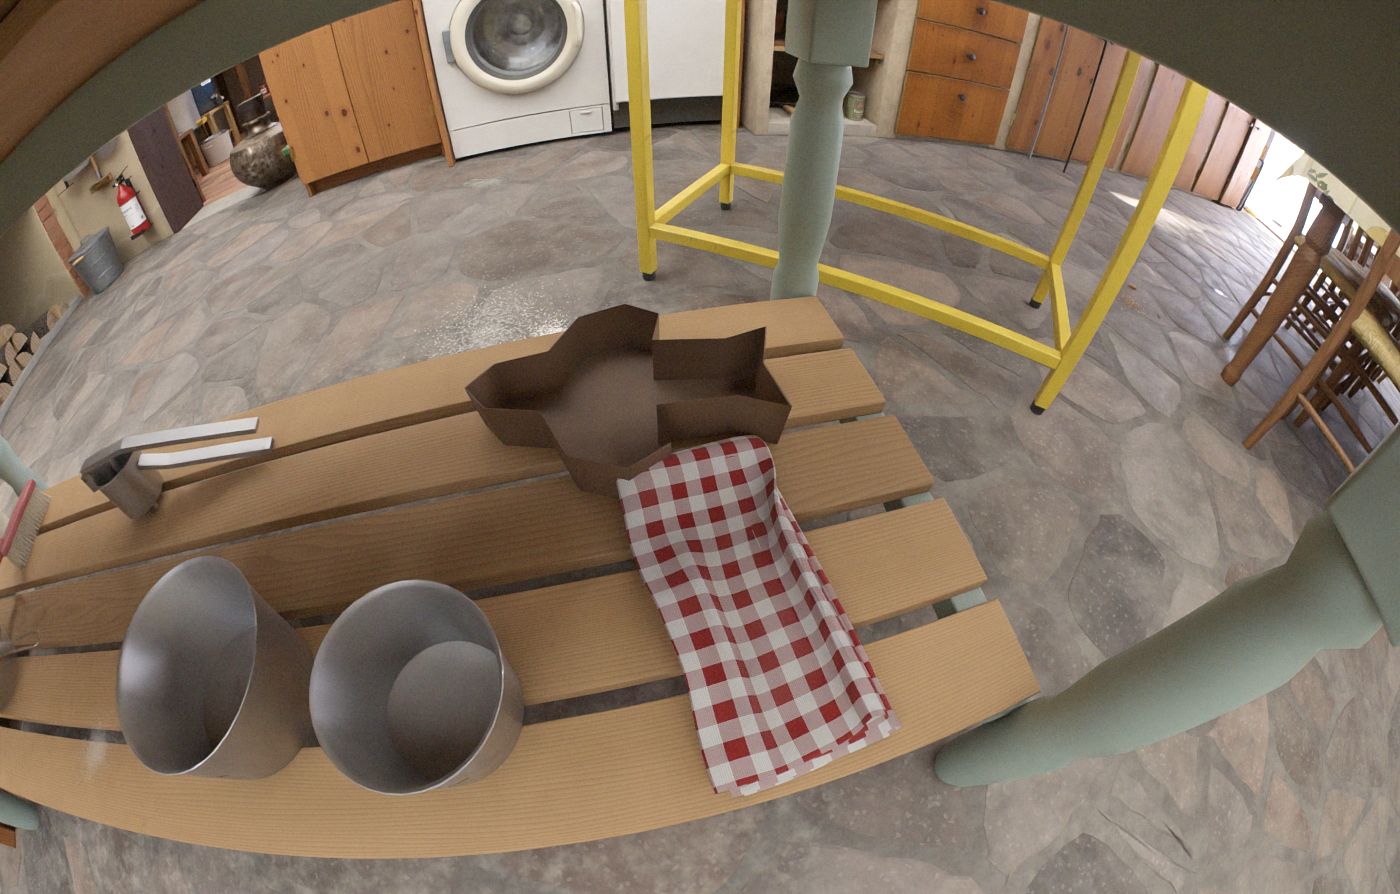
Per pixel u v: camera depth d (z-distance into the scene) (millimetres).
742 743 352
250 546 463
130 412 883
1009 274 1160
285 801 315
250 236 1431
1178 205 1906
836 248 1179
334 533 478
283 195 1665
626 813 342
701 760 367
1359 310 453
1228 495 749
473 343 956
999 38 1511
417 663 401
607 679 405
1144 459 801
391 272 1146
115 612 392
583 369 617
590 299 1036
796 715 379
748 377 610
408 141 1561
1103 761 499
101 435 841
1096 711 269
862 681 372
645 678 409
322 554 463
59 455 800
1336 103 69
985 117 1717
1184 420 873
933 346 961
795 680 397
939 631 427
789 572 446
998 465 786
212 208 1778
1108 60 1458
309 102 1284
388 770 314
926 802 497
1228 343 1094
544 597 447
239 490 508
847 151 1632
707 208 1291
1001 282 1131
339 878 416
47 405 944
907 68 1526
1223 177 2023
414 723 370
